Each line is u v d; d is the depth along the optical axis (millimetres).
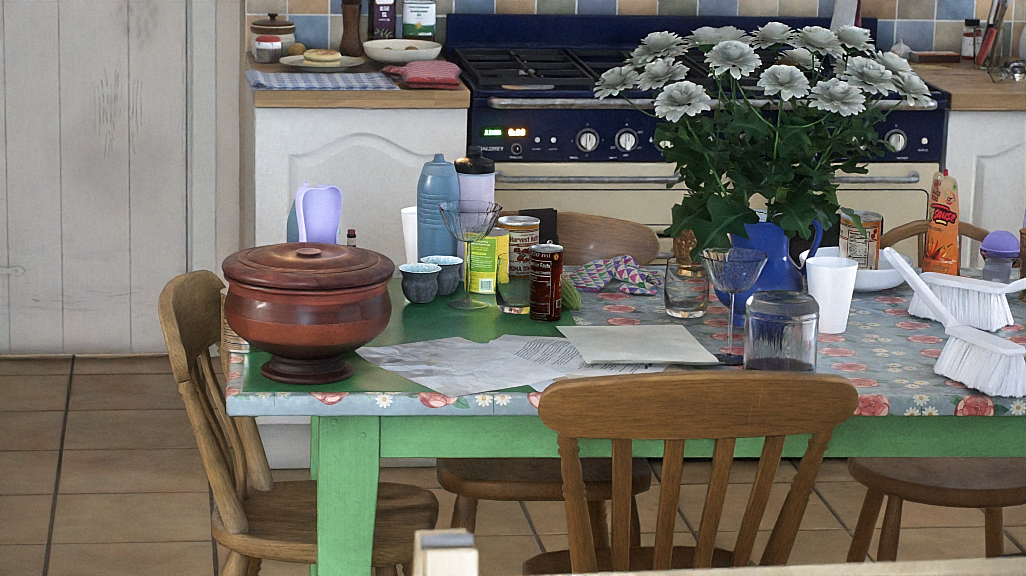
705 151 3992
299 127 5689
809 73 5979
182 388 4054
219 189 6816
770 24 4151
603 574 2017
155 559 5277
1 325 6821
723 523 5605
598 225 4668
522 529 5529
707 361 3937
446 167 4353
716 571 2032
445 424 3765
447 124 5731
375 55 5988
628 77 4085
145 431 6192
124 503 5637
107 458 5966
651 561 3904
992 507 4468
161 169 6784
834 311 4129
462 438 3772
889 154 5882
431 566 1923
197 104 6740
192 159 6773
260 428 5884
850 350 4037
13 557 5267
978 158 5920
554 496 4330
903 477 4526
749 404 3464
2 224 6761
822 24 6389
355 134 5713
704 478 5929
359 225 5756
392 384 3763
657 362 3884
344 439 3748
